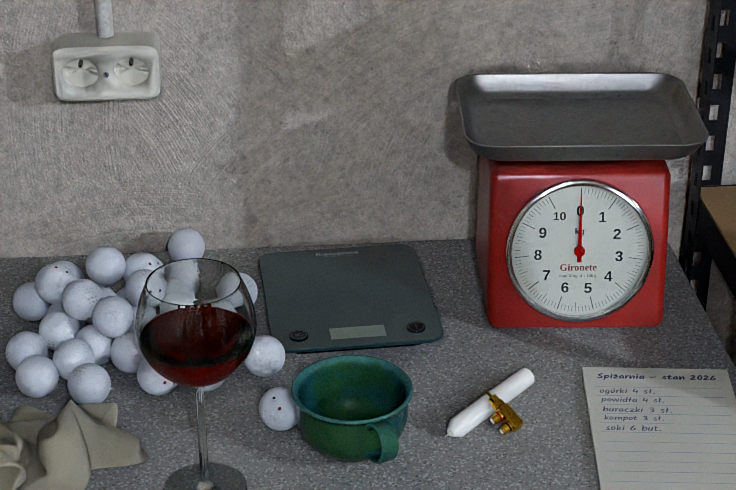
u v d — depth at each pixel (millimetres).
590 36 1798
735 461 1504
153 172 1831
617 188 1663
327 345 1659
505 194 1671
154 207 1853
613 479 1480
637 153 1618
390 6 1760
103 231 1862
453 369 1654
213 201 1856
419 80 1805
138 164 1825
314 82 1796
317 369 1536
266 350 1616
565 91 1771
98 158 1817
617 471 1490
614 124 1705
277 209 1868
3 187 1824
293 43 1771
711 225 1796
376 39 1777
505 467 1506
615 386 1615
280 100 1802
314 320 1702
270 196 1859
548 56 1805
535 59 1805
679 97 1738
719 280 1968
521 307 1708
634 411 1576
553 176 1667
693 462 1503
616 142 1665
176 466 1508
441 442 1541
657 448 1522
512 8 1774
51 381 1593
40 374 1586
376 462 1460
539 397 1609
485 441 1543
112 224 1859
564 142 1665
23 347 1625
